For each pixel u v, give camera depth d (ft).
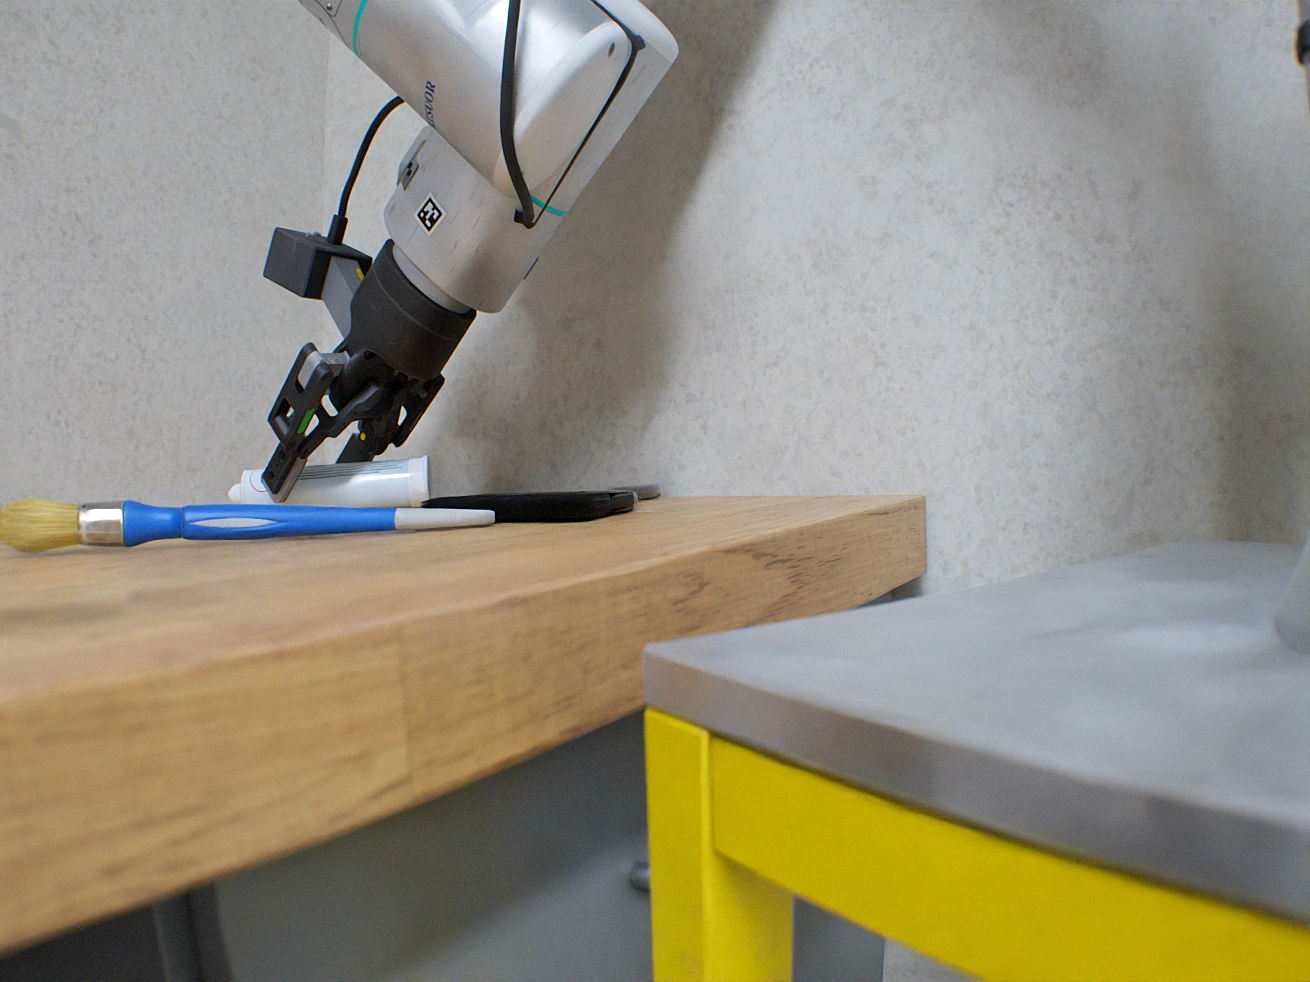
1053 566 2.037
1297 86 1.656
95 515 1.422
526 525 1.730
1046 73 1.972
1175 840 0.471
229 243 2.883
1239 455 1.795
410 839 0.933
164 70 2.612
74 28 2.316
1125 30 1.859
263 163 2.984
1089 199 1.946
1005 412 2.081
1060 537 2.026
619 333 2.601
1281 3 1.657
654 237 2.532
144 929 0.753
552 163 1.726
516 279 2.044
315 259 2.114
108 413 2.515
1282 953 0.409
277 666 0.709
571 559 1.190
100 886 0.558
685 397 2.506
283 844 0.703
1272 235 1.720
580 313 2.664
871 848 0.706
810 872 0.769
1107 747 0.556
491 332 2.831
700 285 2.468
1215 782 0.464
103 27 2.401
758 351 2.394
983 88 2.055
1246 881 0.426
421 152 1.957
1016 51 2.005
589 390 2.659
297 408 1.992
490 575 1.066
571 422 2.695
